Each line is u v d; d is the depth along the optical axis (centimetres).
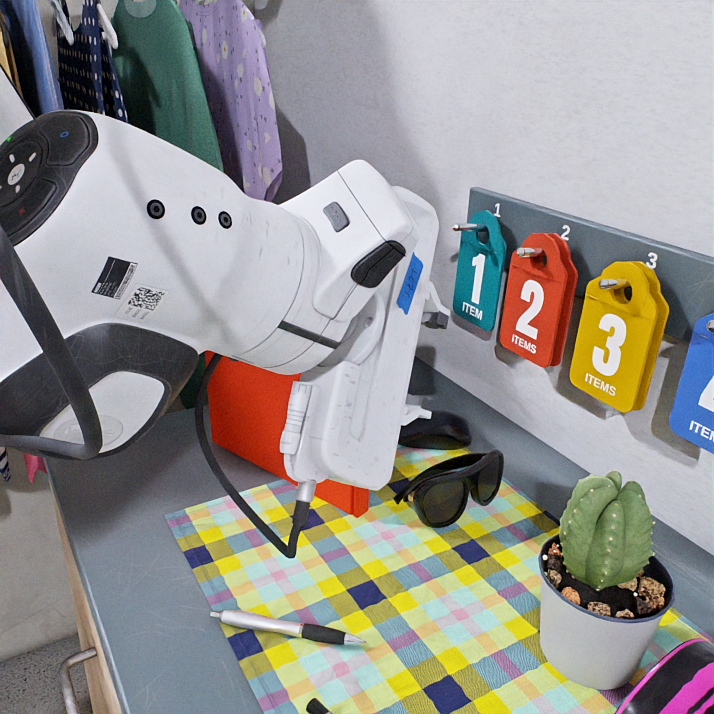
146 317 32.3
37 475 155.6
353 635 60.2
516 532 74.6
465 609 64.6
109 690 66.6
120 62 116.9
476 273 90.6
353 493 75.0
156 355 33.4
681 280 67.6
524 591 66.8
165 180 30.0
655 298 68.1
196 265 31.4
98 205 28.0
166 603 64.5
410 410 50.0
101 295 30.5
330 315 37.6
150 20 99.5
